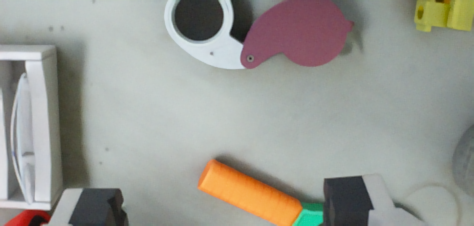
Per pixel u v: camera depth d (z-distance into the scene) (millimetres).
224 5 245
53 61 254
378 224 111
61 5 255
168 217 292
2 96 242
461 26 251
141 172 283
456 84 289
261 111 281
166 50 267
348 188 121
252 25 266
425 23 256
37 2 254
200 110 277
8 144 251
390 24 275
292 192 296
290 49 244
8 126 251
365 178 125
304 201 298
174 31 248
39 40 259
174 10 248
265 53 245
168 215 292
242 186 276
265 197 279
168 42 266
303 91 280
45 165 253
